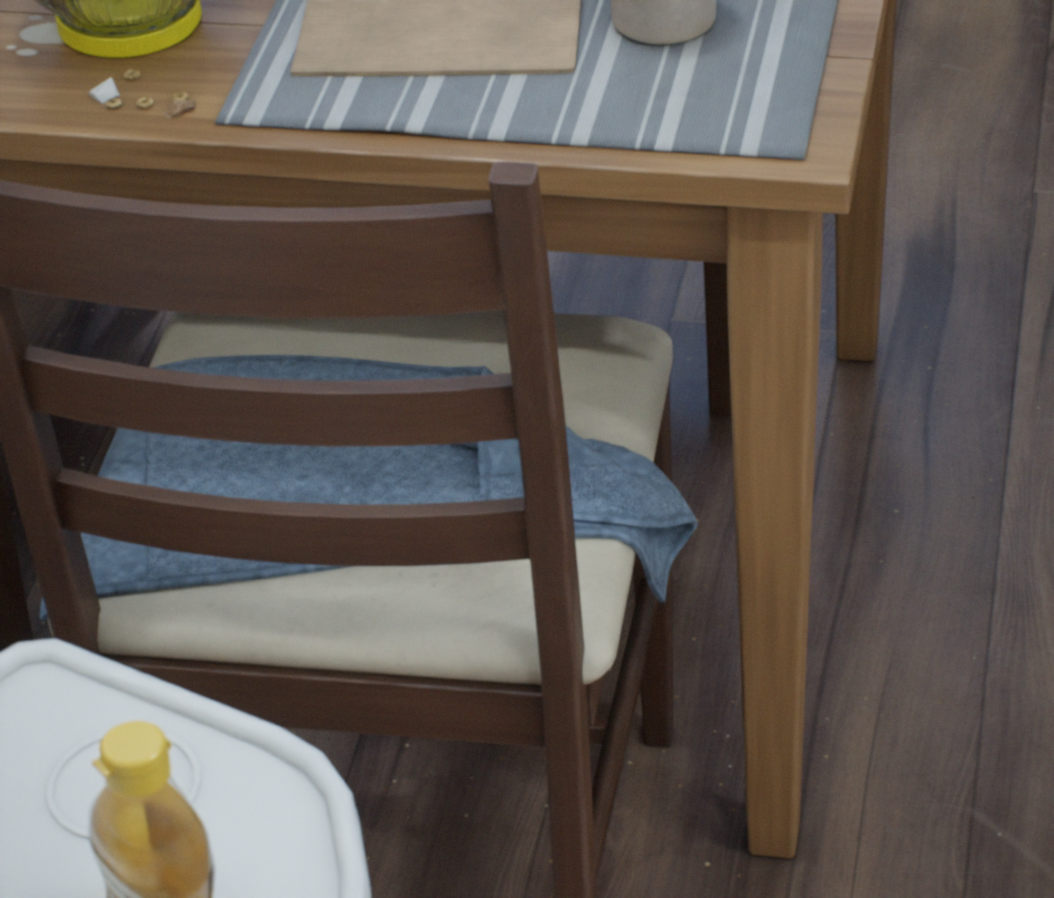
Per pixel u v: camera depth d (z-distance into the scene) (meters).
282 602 2.135
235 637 2.126
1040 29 3.610
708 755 2.646
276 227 1.776
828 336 3.135
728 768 2.631
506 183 1.733
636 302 3.204
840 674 2.720
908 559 2.842
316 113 2.137
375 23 2.230
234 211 1.783
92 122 2.151
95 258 1.821
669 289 3.220
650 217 2.144
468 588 2.131
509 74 2.168
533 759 2.654
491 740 2.134
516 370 1.854
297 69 2.180
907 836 2.554
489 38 2.203
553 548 1.972
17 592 2.720
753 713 2.428
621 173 2.065
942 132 3.439
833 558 2.850
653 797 2.608
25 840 1.555
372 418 1.898
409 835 2.588
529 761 2.653
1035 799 2.580
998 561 2.833
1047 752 2.625
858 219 2.974
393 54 2.192
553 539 1.965
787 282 2.131
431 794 2.626
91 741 1.609
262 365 2.351
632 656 2.447
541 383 1.859
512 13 2.230
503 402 1.891
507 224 1.758
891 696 2.693
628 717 2.393
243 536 2.000
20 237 1.831
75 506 2.032
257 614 2.130
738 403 2.213
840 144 2.072
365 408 1.893
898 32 3.623
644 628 2.473
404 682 2.114
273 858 1.535
